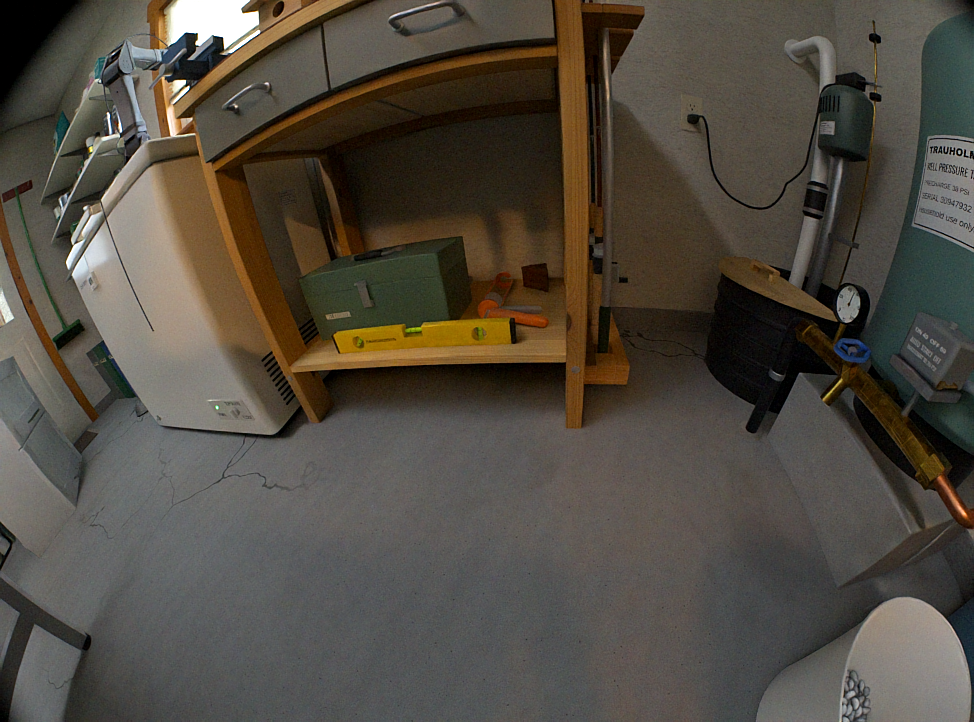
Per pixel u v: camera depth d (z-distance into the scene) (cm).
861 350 28.8
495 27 23.5
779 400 68.4
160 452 75.5
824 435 44.7
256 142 33.2
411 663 36.7
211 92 22.9
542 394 83.7
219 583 43.0
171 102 43.9
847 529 36.0
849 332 50.4
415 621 41.9
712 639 35.6
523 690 33.8
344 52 24.3
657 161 72.5
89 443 85.2
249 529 53.9
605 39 29.4
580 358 60.3
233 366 59.1
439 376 94.3
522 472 64.3
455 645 39.1
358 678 34.1
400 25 22.2
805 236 63.5
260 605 41.1
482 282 100.6
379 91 31.5
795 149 58.3
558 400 81.3
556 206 86.0
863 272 57.7
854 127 31.6
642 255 93.0
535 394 83.9
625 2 40.2
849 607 32.0
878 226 47.2
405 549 51.9
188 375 61.7
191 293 45.0
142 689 20.1
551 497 59.1
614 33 29.3
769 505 51.3
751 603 38.3
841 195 46.6
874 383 29.3
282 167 60.4
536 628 40.8
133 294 43.7
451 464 67.1
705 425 70.2
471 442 71.9
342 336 66.4
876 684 17.8
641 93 59.4
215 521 54.7
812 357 57.3
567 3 21.1
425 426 77.2
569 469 63.9
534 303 81.8
